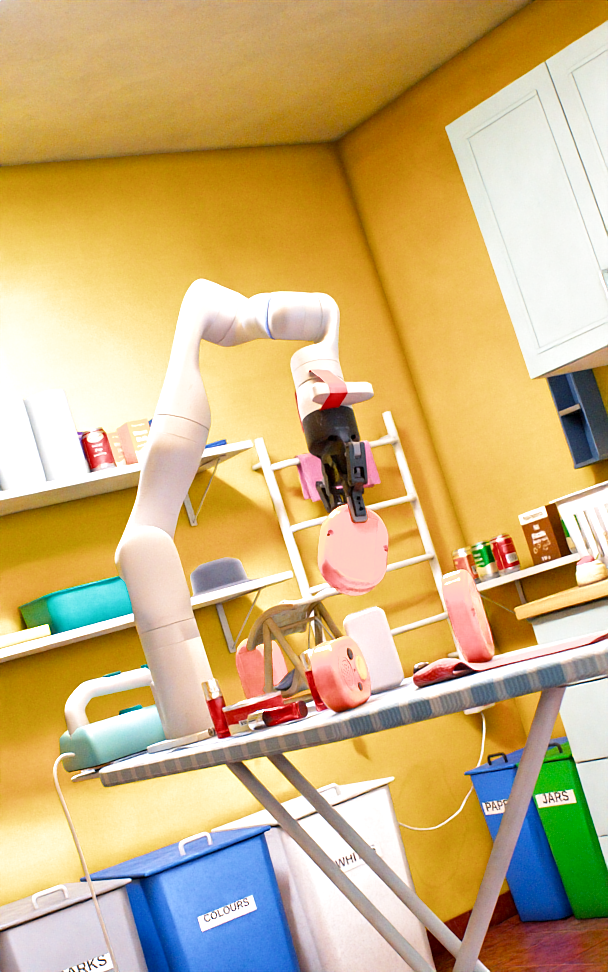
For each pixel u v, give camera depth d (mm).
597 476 4305
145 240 4395
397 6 3902
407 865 3915
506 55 4263
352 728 1880
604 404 4235
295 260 4685
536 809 4278
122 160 4420
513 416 4518
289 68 4125
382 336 4803
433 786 4475
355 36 4030
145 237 4398
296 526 4330
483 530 4706
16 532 3941
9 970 3261
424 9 3976
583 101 3679
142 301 4337
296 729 1962
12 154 4123
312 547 4450
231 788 4101
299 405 2201
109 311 4267
